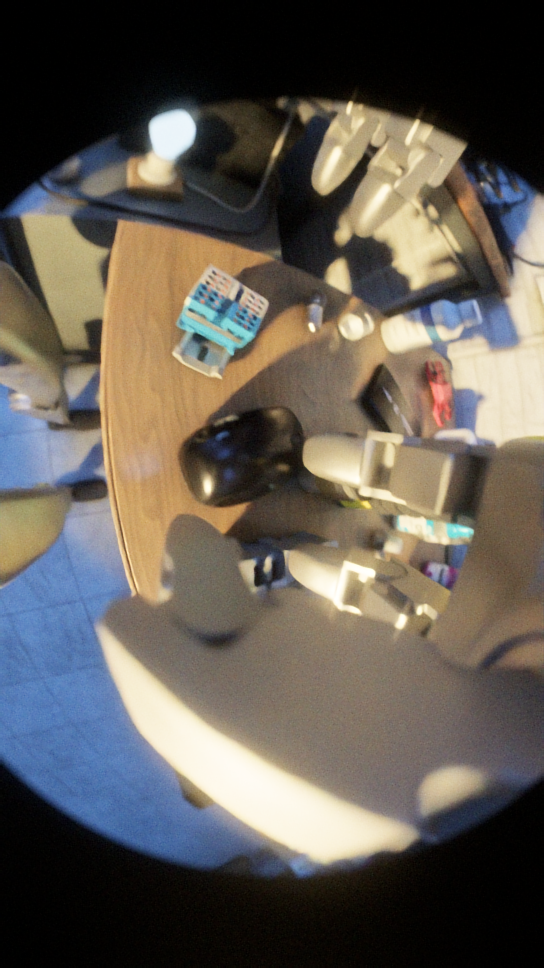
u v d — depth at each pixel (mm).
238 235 313
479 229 180
